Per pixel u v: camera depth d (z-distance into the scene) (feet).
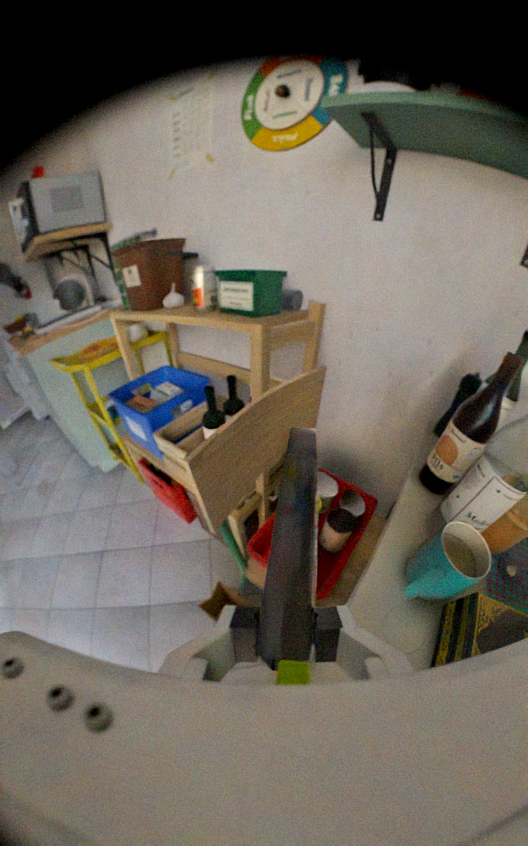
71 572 2.922
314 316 1.636
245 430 1.215
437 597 0.828
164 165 0.868
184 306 1.733
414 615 0.879
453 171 0.478
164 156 0.778
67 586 2.778
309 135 0.548
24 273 2.277
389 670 0.185
